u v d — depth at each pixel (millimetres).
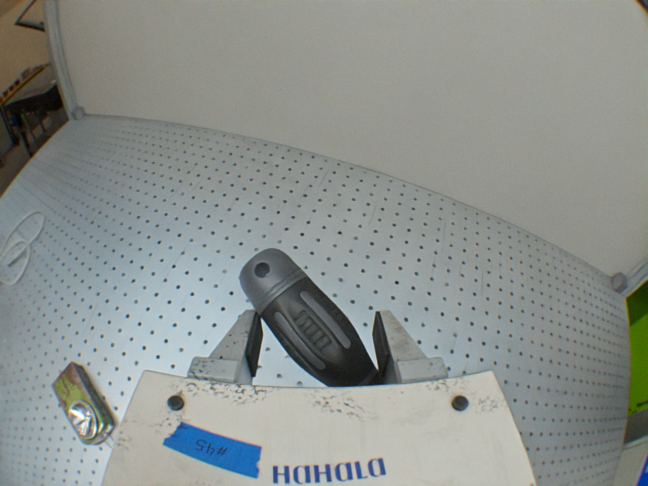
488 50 277
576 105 260
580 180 345
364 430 74
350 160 530
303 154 541
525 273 430
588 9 125
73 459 189
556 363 334
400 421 76
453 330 366
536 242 475
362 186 504
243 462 63
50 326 296
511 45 253
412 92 381
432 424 74
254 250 413
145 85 512
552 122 306
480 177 448
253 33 371
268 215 451
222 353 115
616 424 237
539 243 474
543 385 315
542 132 329
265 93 466
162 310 347
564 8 155
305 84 430
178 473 55
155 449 61
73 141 563
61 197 444
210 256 401
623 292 406
